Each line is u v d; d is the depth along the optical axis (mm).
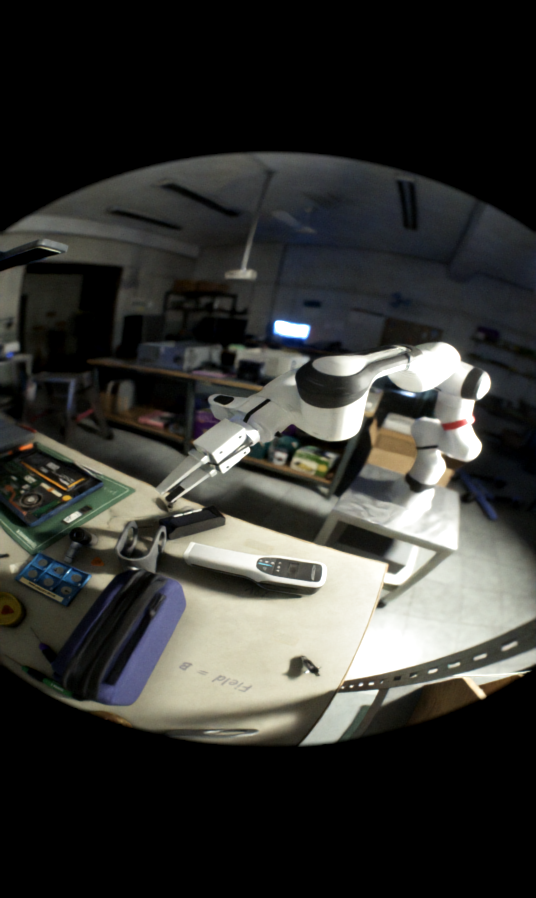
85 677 135
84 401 3043
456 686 145
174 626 309
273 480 2015
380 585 452
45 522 467
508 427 3372
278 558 442
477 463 2812
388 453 1572
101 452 2032
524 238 979
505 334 2762
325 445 2314
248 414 436
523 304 2380
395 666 724
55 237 1631
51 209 1097
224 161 787
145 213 1858
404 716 142
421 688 190
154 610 244
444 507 999
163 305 3936
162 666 252
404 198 1077
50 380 1511
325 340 3885
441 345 507
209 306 3748
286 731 155
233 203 1730
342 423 425
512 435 3006
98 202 1281
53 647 224
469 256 1667
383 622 972
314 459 1792
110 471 688
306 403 412
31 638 223
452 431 762
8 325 1956
